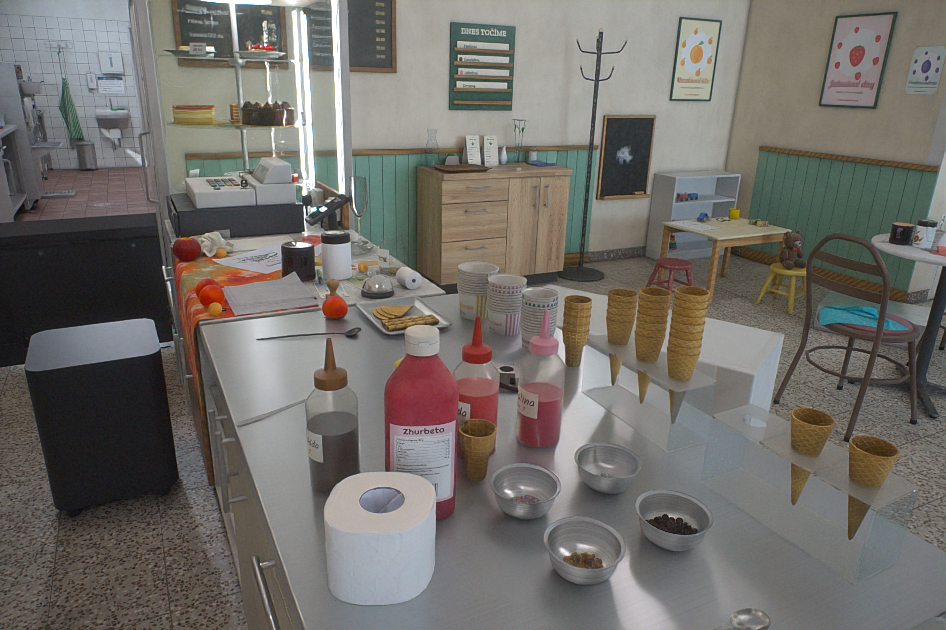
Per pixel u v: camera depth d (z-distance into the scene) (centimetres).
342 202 219.3
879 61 462.4
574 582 71.0
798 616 69.0
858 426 297.5
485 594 70.8
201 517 224.1
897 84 454.7
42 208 711.1
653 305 101.1
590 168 490.9
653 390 119.3
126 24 973.0
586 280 502.2
